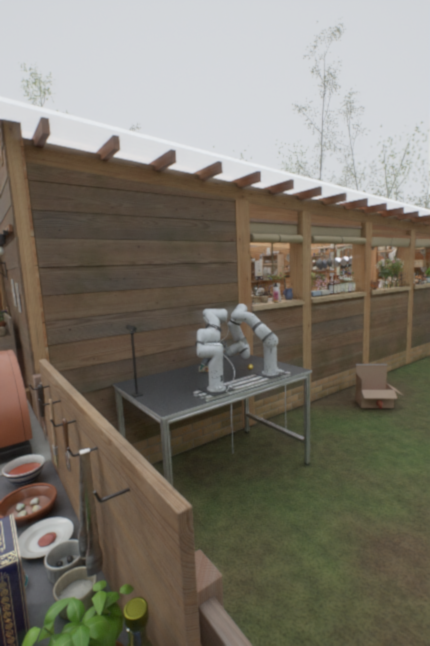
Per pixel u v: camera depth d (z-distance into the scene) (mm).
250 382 2450
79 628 452
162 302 2853
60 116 2103
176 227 2863
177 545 447
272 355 2509
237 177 3322
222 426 3371
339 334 4365
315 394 4192
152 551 529
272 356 2510
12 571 607
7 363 1615
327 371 4291
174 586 473
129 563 640
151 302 2795
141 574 588
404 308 5295
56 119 2117
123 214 2589
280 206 3674
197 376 2698
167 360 2937
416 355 5691
